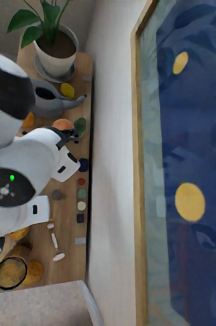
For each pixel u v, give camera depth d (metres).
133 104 0.352
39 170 0.236
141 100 0.344
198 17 0.216
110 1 0.685
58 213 0.679
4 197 0.218
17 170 0.207
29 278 0.576
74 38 0.686
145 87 0.333
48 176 0.264
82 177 0.740
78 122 0.632
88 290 0.656
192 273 0.195
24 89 0.218
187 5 0.236
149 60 0.326
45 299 1.276
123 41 0.508
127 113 0.440
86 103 0.813
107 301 0.475
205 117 0.194
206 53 0.200
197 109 0.206
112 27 0.630
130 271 0.362
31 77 0.743
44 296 1.277
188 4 0.235
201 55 0.206
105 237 0.530
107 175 0.557
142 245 0.287
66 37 0.697
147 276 0.279
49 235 0.653
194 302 0.190
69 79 0.778
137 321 0.277
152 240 0.274
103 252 0.538
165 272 0.239
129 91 0.438
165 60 0.276
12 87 0.203
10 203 0.224
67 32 0.690
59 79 0.781
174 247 0.226
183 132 0.226
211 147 0.184
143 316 0.266
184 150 0.221
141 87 0.349
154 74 0.305
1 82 0.193
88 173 0.753
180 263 0.214
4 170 0.201
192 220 0.201
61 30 0.691
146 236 0.291
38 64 0.757
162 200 0.257
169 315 0.225
